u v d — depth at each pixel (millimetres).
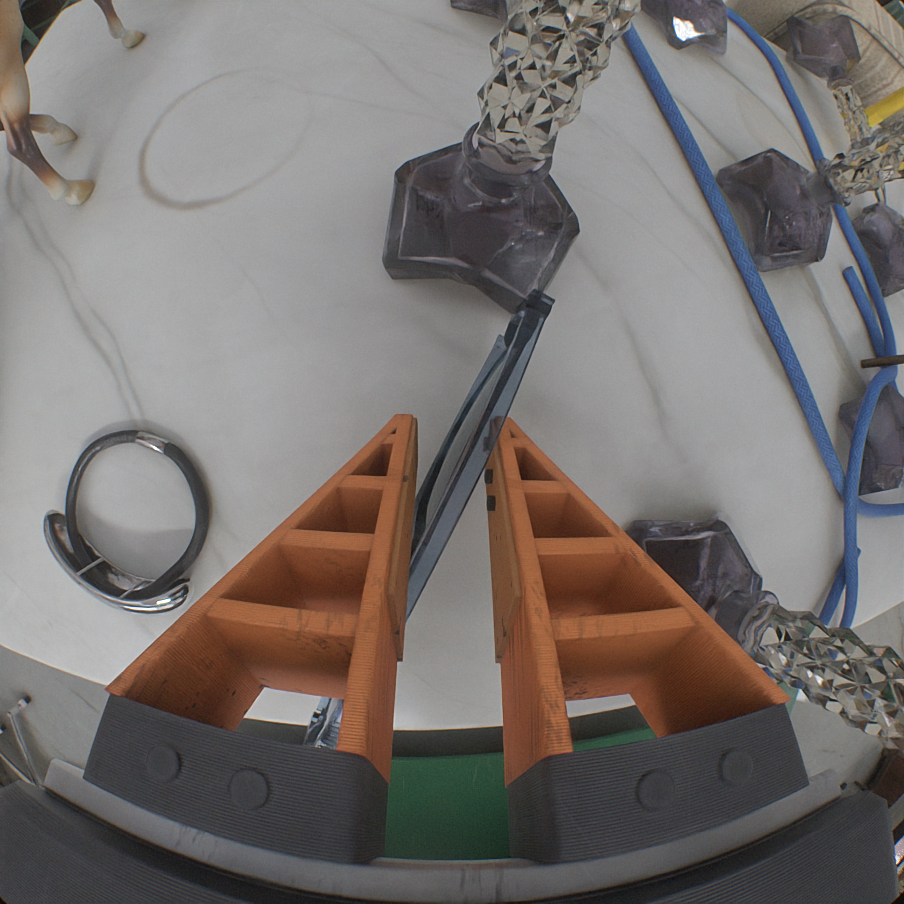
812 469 149
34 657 114
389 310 127
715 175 139
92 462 117
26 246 108
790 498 148
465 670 134
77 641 117
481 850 705
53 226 109
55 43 95
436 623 132
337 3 118
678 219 137
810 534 150
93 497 118
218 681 51
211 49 113
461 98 126
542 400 133
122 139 111
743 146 141
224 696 52
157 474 121
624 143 134
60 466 115
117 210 114
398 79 123
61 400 115
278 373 124
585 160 132
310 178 122
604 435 136
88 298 114
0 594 111
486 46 126
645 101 134
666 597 53
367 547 60
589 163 132
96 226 113
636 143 134
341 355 126
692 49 137
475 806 695
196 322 120
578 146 132
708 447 141
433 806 685
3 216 104
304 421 126
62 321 113
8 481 112
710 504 142
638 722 983
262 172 120
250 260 122
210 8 110
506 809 704
